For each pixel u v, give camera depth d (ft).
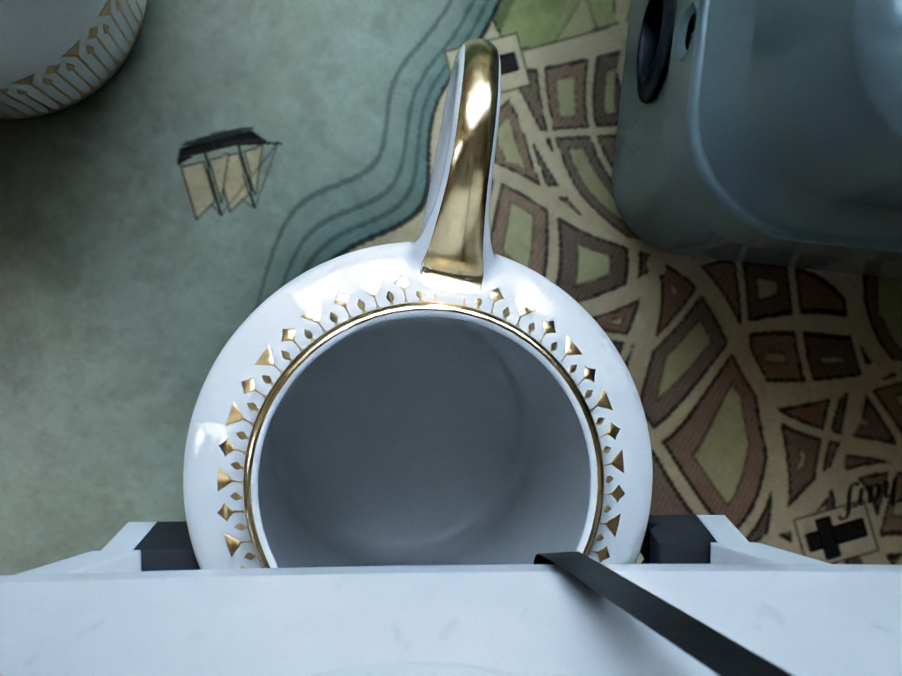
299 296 0.536
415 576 0.412
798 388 0.868
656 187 0.723
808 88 0.499
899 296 0.876
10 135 0.807
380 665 0.242
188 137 0.820
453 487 0.819
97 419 0.812
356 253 0.544
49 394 0.809
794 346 0.867
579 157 0.850
